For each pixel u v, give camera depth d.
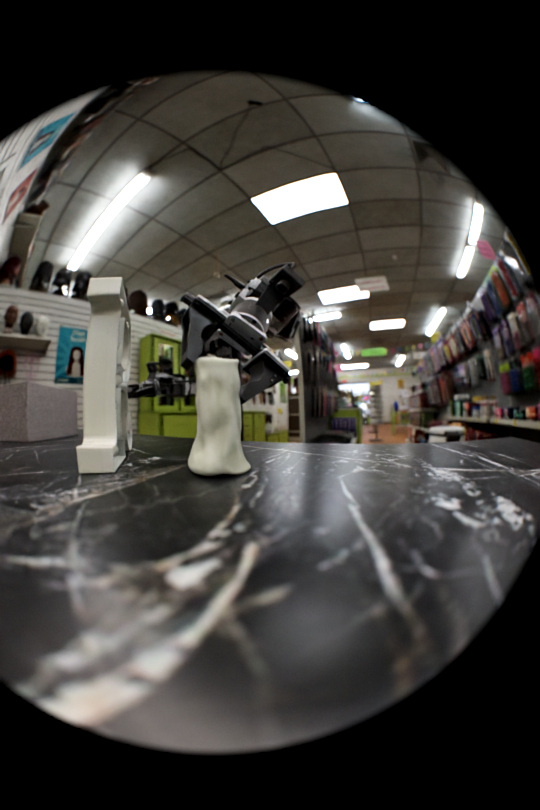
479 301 0.648
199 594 0.052
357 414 2.429
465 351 1.048
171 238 2.630
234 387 0.203
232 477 0.192
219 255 3.141
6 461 0.196
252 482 0.174
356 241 2.264
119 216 1.957
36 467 0.192
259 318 0.256
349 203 1.520
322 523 0.092
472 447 0.145
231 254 3.108
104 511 0.112
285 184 1.492
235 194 1.765
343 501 0.114
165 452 0.337
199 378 0.205
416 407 2.901
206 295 4.588
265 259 3.209
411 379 9.893
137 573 0.060
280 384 5.831
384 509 0.090
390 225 1.599
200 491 0.156
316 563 0.062
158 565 0.067
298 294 4.371
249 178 1.464
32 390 0.417
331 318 5.463
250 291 0.292
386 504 0.095
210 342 0.817
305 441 1.747
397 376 10.534
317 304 4.753
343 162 0.855
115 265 3.098
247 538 0.088
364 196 1.284
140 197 1.688
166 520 0.107
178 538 0.089
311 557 0.066
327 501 0.118
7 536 0.058
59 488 0.140
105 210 1.766
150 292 4.261
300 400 1.740
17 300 1.321
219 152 1.068
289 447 0.348
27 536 0.065
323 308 4.926
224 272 3.674
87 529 0.087
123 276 3.490
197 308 0.228
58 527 0.082
